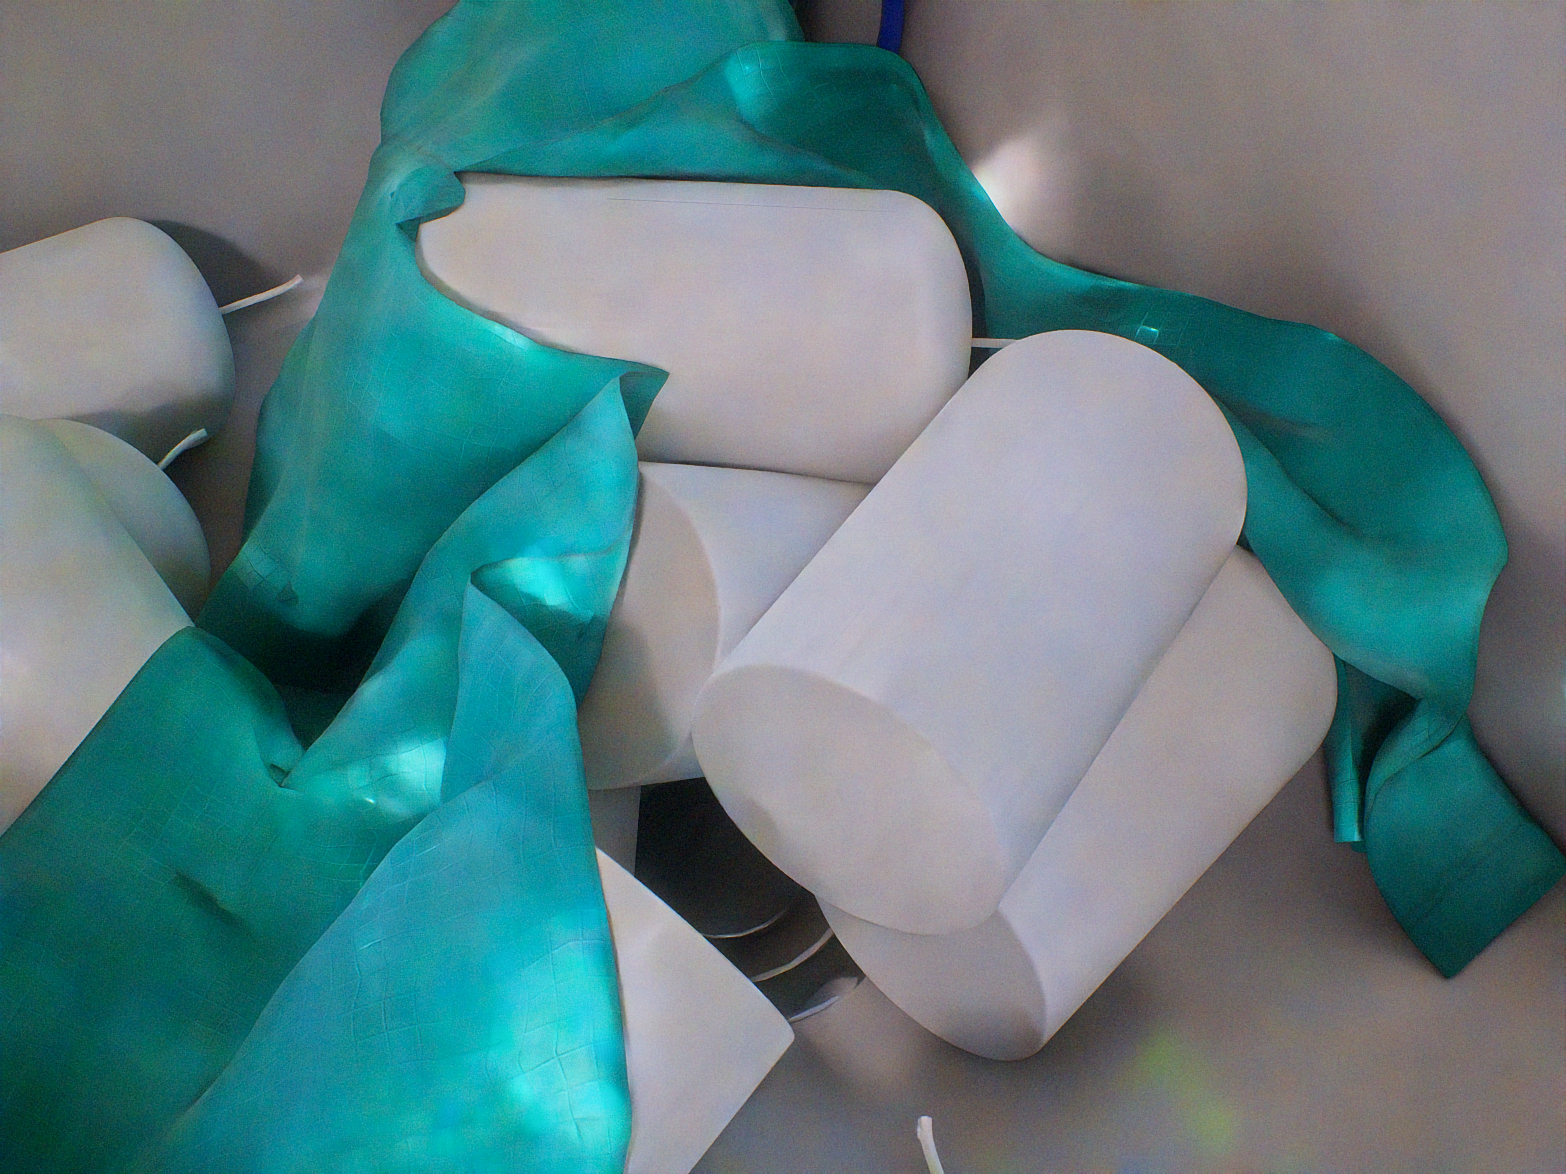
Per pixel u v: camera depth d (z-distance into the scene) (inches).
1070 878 16.03
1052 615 14.49
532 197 17.19
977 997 16.72
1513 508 17.60
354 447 17.30
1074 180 21.48
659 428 17.33
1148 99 19.82
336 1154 11.76
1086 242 21.74
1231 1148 16.92
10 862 13.98
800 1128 17.10
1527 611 17.96
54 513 16.00
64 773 15.05
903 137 19.99
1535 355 16.66
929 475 15.36
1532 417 16.97
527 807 12.79
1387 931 18.41
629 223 17.10
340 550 17.76
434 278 16.68
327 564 17.90
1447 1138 16.95
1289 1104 17.20
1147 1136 17.00
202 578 20.17
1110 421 15.64
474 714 14.56
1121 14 19.67
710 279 16.97
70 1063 13.28
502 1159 11.88
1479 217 16.60
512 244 16.85
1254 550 17.82
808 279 17.08
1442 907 18.28
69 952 13.58
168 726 16.02
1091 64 20.41
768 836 15.52
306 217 24.33
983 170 22.98
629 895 12.41
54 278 21.08
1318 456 19.28
